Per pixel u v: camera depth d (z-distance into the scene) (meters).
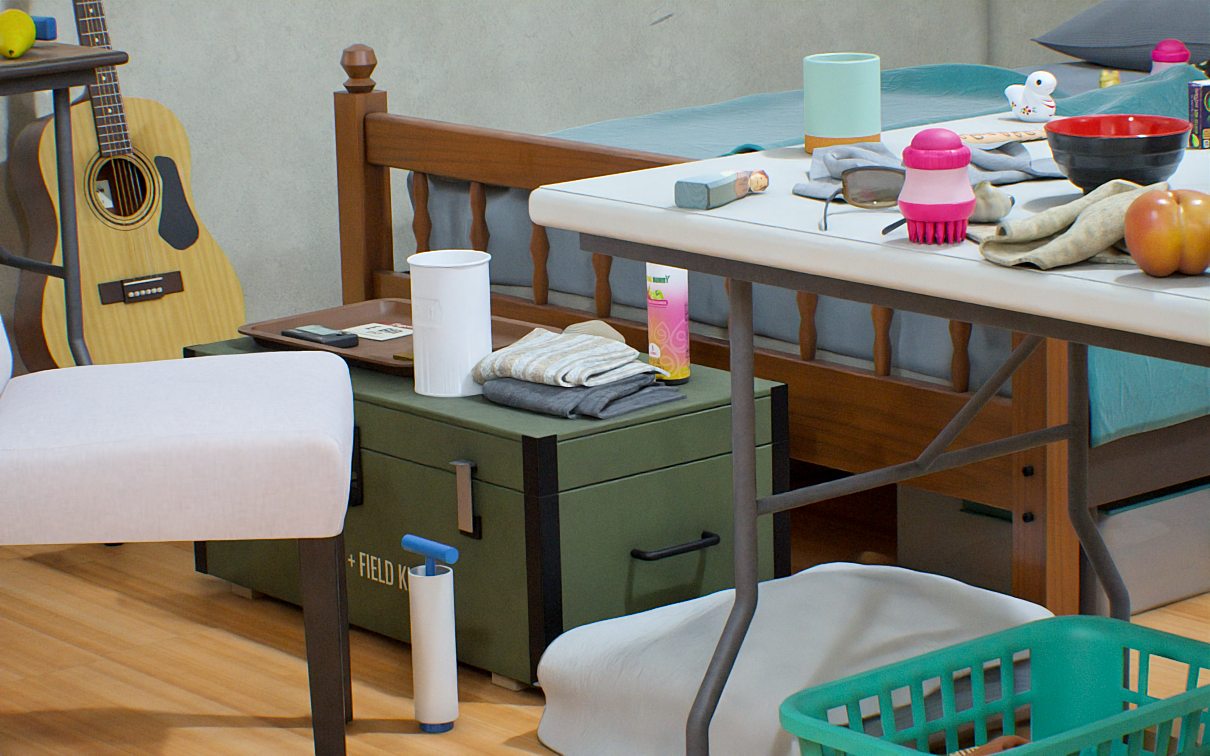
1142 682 3.796
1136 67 6.112
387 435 4.485
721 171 3.718
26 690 4.433
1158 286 3.017
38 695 4.411
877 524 5.130
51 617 4.765
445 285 4.444
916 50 7.006
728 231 3.413
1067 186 3.558
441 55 6.229
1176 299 2.977
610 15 6.471
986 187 3.349
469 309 4.458
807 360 4.660
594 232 3.581
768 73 6.752
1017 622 4.149
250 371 3.988
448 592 4.187
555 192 3.629
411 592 4.189
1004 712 3.799
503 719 4.264
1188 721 3.591
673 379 4.499
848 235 3.310
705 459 4.425
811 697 3.614
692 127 5.575
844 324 4.663
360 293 5.412
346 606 4.213
